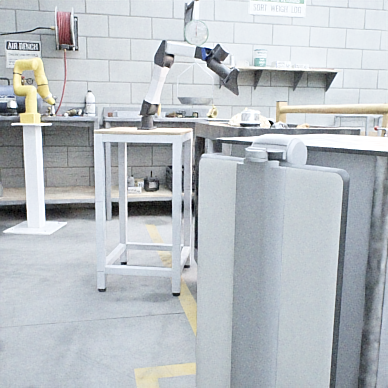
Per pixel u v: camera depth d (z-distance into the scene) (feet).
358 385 2.821
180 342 6.223
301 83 15.543
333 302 2.523
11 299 7.552
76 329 6.550
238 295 2.990
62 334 6.398
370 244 2.665
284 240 2.730
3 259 9.557
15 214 13.665
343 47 15.645
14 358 5.764
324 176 2.484
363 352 2.767
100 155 7.498
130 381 5.309
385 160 2.544
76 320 6.830
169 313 7.113
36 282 8.310
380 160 2.565
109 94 14.276
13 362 5.673
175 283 7.726
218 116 15.122
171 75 14.578
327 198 2.484
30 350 5.961
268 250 2.767
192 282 8.417
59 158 14.276
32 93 11.428
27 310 7.147
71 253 10.021
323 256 2.540
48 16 13.539
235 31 14.777
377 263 2.642
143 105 7.935
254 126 5.956
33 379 5.322
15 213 13.796
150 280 8.487
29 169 11.697
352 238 2.764
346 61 15.756
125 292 7.910
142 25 14.143
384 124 9.627
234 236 3.001
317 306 2.603
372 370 2.741
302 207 2.610
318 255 2.564
